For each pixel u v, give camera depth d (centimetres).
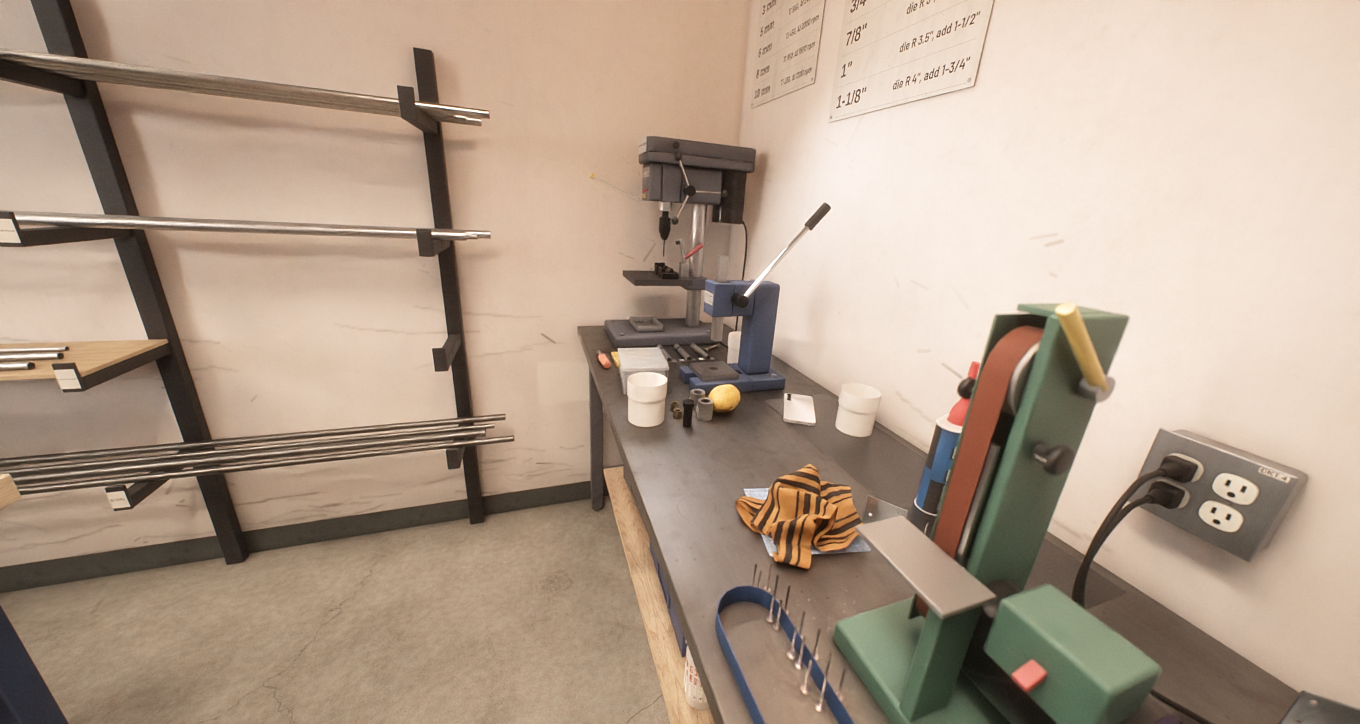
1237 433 54.2
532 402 183.2
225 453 138.6
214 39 120.0
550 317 174.6
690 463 86.8
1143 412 62.5
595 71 153.0
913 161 97.6
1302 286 49.0
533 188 158.0
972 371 71.3
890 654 47.9
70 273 125.0
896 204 102.8
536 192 158.7
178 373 136.5
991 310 82.6
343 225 135.4
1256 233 51.9
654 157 141.4
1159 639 55.4
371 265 148.8
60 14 106.8
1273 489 48.7
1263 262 51.6
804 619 54.8
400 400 165.5
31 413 131.6
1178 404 59.0
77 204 121.1
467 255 157.6
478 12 137.2
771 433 100.9
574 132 156.7
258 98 120.0
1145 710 32.3
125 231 121.2
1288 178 49.6
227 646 131.2
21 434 132.3
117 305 130.4
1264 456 52.2
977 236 84.5
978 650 40.0
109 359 115.8
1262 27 50.8
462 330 161.0
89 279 126.7
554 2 142.9
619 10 149.7
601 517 195.7
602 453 189.8
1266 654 52.8
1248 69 51.9
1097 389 35.9
